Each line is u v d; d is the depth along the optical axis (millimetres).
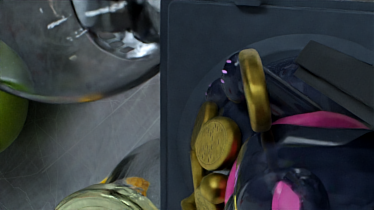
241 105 134
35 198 376
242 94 124
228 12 146
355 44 149
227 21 147
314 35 148
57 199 371
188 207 153
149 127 338
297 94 121
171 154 164
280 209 94
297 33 148
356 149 103
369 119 77
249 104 96
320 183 94
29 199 378
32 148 365
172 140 162
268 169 98
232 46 150
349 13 146
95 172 357
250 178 99
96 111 345
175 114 158
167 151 164
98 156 353
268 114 97
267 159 101
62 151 360
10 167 374
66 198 202
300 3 147
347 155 102
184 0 146
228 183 125
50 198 373
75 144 355
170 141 162
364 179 96
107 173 355
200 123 144
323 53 96
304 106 120
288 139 106
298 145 103
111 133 346
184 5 145
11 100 317
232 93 124
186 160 161
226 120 129
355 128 115
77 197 200
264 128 101
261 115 96
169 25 148
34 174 371
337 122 118
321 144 104
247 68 97
